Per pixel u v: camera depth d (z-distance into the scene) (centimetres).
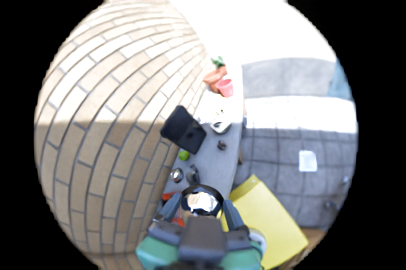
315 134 40.0
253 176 68.9
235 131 35.4
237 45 58.0
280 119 75.2
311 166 35.1
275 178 55.8
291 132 61.5
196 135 38.5
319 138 35.3
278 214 15.8
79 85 10.4
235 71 60.9
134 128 30.4
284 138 65.0
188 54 51.5
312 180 29.5
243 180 73.9
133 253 15.9
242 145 93.1
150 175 36.3
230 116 40.9
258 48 50.4
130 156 29.2
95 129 18.1
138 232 25.0
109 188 20.6
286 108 73.7
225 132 38.2
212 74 54.7
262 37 37.6
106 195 19.1
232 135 35.4
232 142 33.8
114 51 16.4
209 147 39.3
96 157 18.4
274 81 73.5
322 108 35.4
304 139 48.7
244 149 89.4
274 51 43.3
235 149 31.6
